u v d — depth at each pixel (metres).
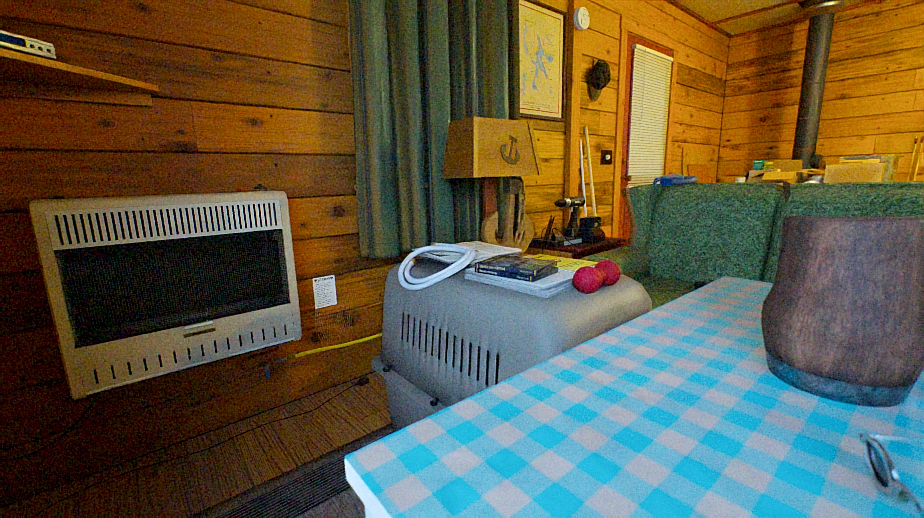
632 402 0.395
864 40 3.662
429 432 0.357
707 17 3.875
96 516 1.176
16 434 1.218
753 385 0.420
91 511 1.194
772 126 4.261
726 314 0.630
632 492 0.284
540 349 0.868
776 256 1.647
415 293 1.236
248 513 1.164
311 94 1.646
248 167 1.532
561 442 0.339
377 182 1.729
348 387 1.872
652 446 0.331
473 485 0.294
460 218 2.177
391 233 1.802
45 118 1.173
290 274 1.490
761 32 4.222
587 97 2.875
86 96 1.207
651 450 0.326
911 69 3.480
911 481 0.287
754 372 0.447
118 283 1.179
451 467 0.313
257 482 1.292
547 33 2.497
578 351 0.513
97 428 1.341
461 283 1.120
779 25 4.083
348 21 1.689
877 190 1.498
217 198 1.311
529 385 0.433
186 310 1.373
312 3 1.604
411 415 1.340
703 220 1.879
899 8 3.476
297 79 1.604
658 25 3.393
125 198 1.171
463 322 1.063
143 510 1.193
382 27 1.664
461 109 2.082
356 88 1.722
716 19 3.932
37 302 1.211
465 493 0.287
